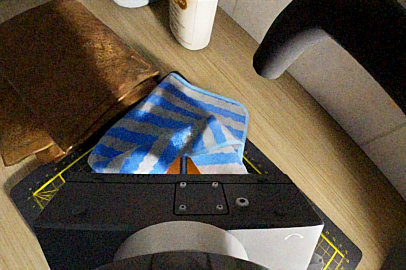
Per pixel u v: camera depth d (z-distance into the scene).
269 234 0.097
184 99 0.249
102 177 0.120
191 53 0.288
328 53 0.242
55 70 0.217
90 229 0.089
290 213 0.103
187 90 0.257
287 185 0.125
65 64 0.221
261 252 0.101
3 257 0.177
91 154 0.197
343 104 0.264
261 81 0.288
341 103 0.266
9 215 0.191
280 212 0.101
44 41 0.228
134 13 0.300
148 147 0.197
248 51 0.303
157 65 0.274
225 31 0.311
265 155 0.248
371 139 0.259
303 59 0.274
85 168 0.215
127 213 0.098
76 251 0.093
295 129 0.269
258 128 0.263
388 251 0.230
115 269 0.058
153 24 0.297
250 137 0.257
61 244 0.091
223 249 0.082
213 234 0.087
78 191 0.110
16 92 0.211
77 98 0.210
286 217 0.101
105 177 0.123
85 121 0.204
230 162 0.211
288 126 0.269
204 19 0.245
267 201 0.111
